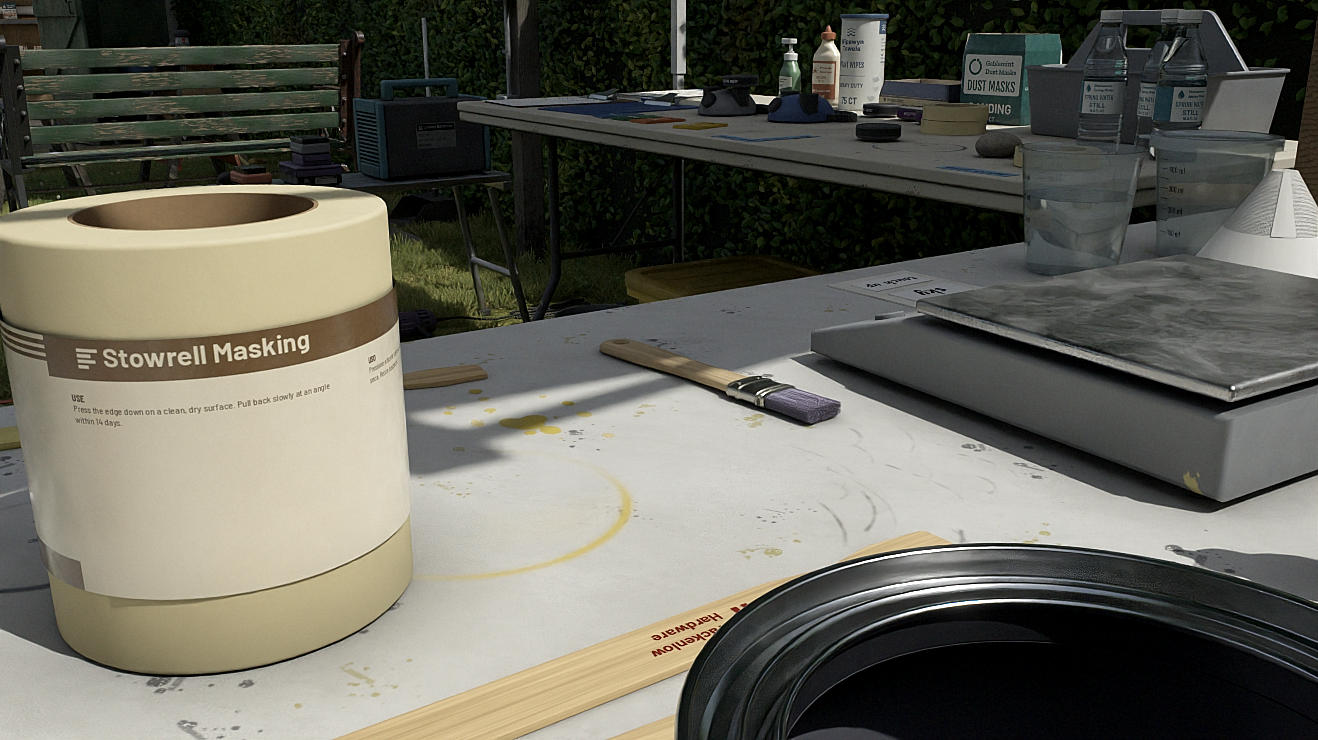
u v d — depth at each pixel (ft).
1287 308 2.026
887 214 10.661
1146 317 1.971
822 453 1.898
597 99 9.578
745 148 6.475
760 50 11.913
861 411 2.097
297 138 10.462
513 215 17.025
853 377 2.292
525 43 14.240
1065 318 1.967
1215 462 1.638
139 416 1.170
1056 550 0.632
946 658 0.654
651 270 8.522
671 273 8.504
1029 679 0.657
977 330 2.059
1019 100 7.253
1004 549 0.635
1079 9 8.728
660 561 1.527
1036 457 1.876
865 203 10.728
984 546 0.635
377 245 1.308
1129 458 1.760
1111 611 0.592
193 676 1.266
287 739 1.155
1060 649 0.649
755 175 12.411
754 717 0.513
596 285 13.794
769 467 1.840
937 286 3.020
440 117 10.922
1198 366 1.698
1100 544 1.569
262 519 1.232
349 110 15.800
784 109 7.556
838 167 5.881
